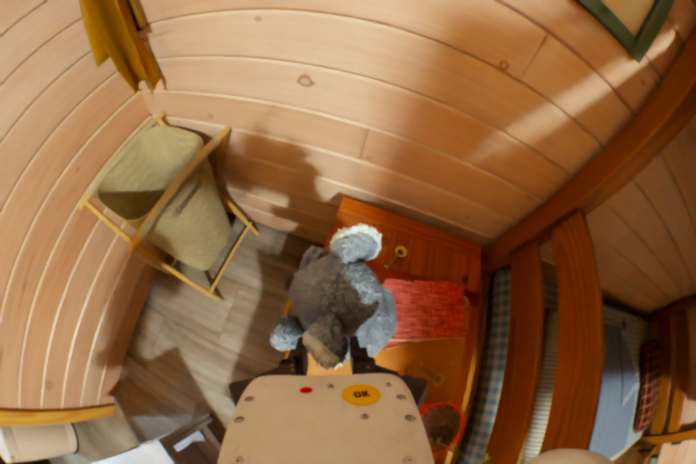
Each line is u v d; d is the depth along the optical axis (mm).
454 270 639
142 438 539
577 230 373
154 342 796
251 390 110
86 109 345
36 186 246
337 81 434
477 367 653
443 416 366
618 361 522
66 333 382
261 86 480
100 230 548
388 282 494
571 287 352
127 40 298
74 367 388
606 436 333
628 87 170
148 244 840
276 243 1129
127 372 683
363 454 65
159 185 702
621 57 139
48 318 307
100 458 347
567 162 388
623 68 152
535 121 354
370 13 293
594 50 170
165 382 723
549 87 282
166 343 810
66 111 275
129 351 736
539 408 396
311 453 65
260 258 1081
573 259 367
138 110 558
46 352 267
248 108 548
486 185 552
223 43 382
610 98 216
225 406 743
